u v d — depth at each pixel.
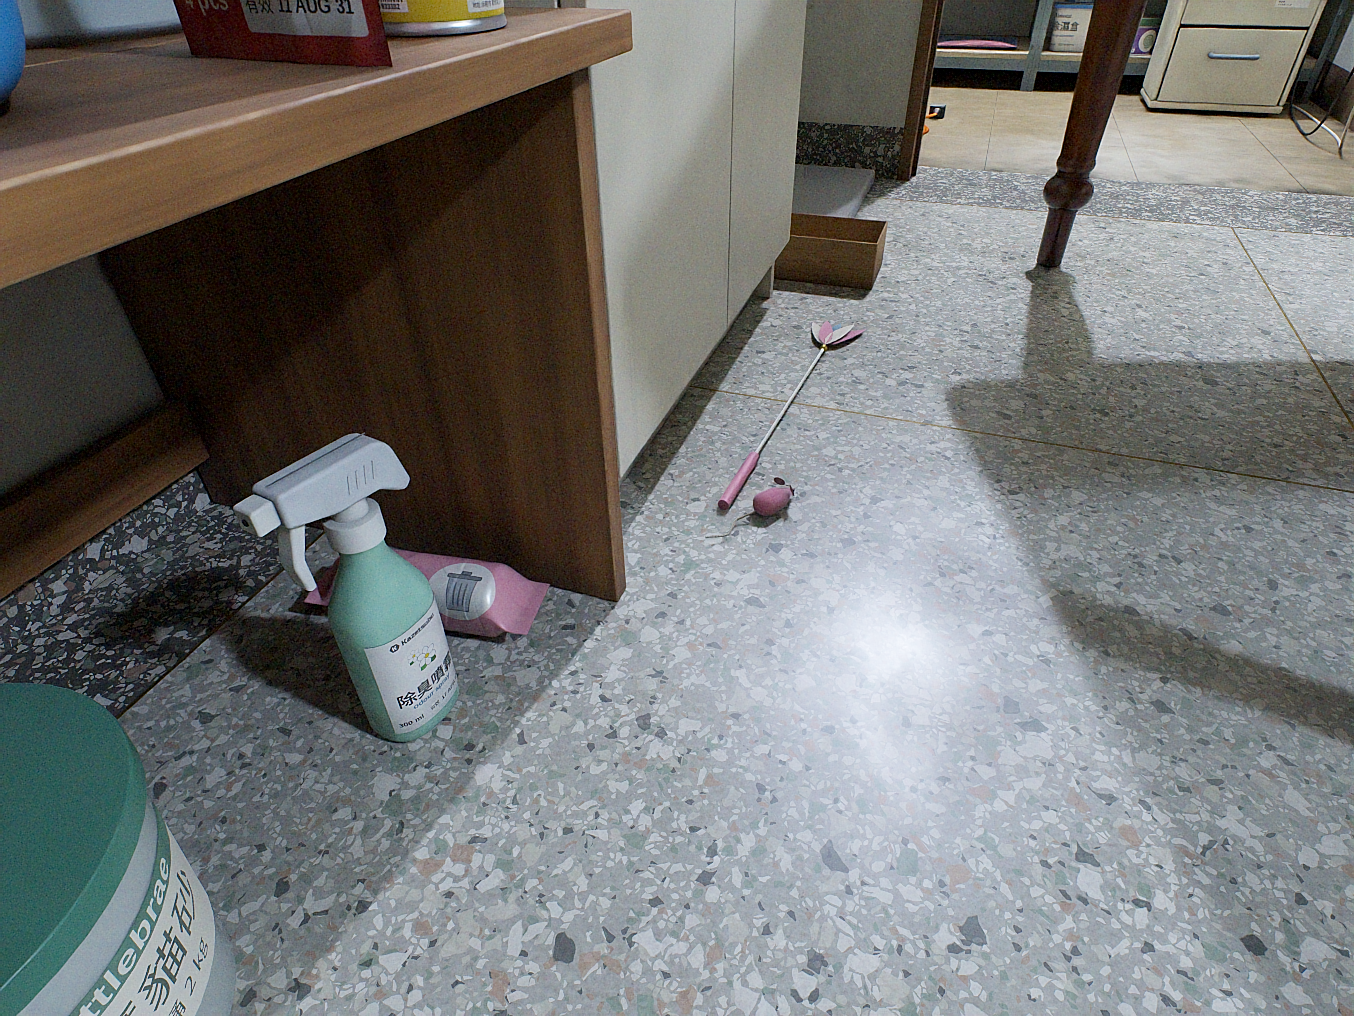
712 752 0.541
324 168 0.508
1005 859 0.477
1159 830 0.490
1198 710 0.562
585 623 0.640
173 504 0.741
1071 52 2.328
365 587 0.476
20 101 0.239
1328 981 0.421
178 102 0.234
